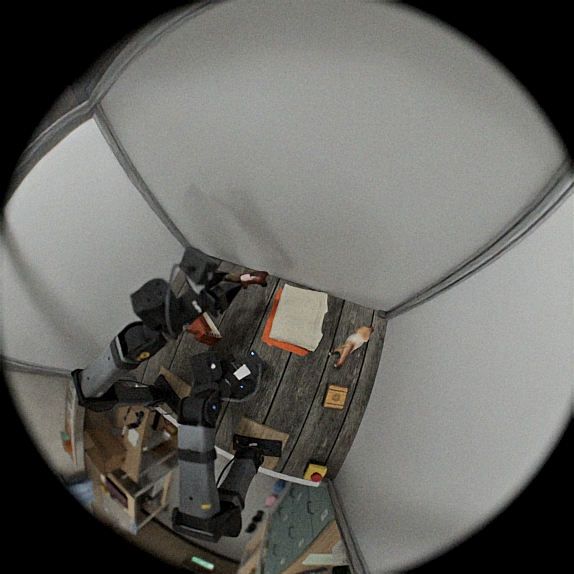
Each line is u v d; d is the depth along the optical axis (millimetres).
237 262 728
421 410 249
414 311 458
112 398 179
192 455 143
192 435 170
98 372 144
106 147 166
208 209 431
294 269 599
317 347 599
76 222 183
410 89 71
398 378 403
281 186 294
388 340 569
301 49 61
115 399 178
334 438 446
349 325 633
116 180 264
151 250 533
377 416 400
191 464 132
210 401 232
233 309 658
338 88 105
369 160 189
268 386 536
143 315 177
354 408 496
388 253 351
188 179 328
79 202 169
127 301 465
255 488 809
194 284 261
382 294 526
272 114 161
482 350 164
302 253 490
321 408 501
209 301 281
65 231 153
